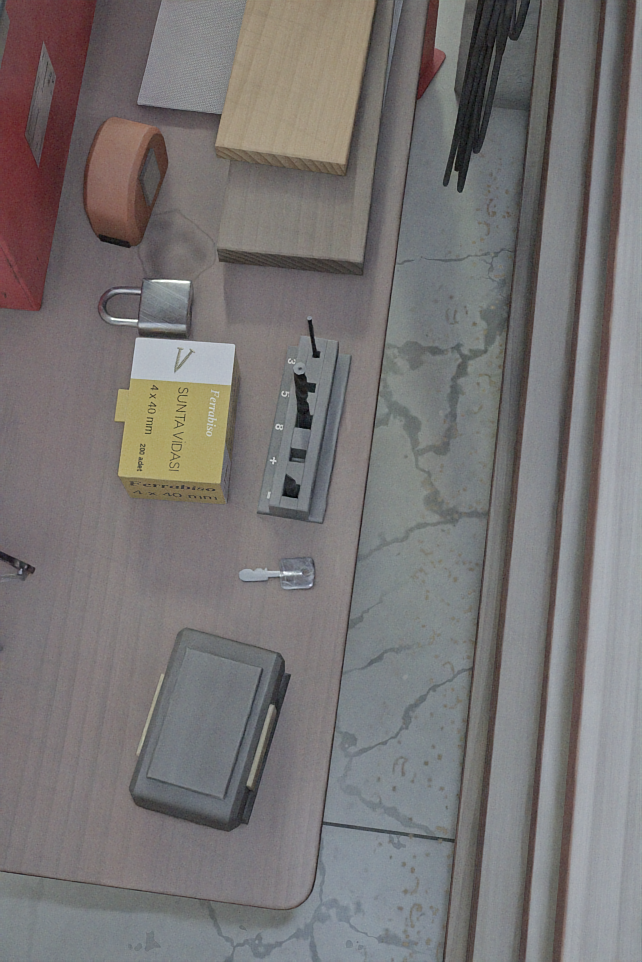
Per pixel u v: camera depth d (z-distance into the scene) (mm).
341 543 891
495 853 745
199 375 876
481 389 1692
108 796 845
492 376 1697
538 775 601
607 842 432
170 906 1513
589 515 479
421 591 1617
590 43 898
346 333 936
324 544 891
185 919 1509
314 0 958
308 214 927
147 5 1018
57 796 845
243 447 912
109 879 830
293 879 829
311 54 944
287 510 878
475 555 1629
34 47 864
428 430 1677
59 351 935
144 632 875
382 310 941
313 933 1503
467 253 1748
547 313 840
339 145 923
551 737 600
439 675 1587
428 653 1594
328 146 923
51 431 917
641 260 493
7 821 841
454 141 1250
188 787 791
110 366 931
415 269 1742
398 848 1529
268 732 826
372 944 1499
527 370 835
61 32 923
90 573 888
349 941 1500
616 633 452
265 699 813
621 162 509
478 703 1128
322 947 1498
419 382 1696
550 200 864
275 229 924
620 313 486
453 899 1082
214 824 804
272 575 883
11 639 875
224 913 1510
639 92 513
